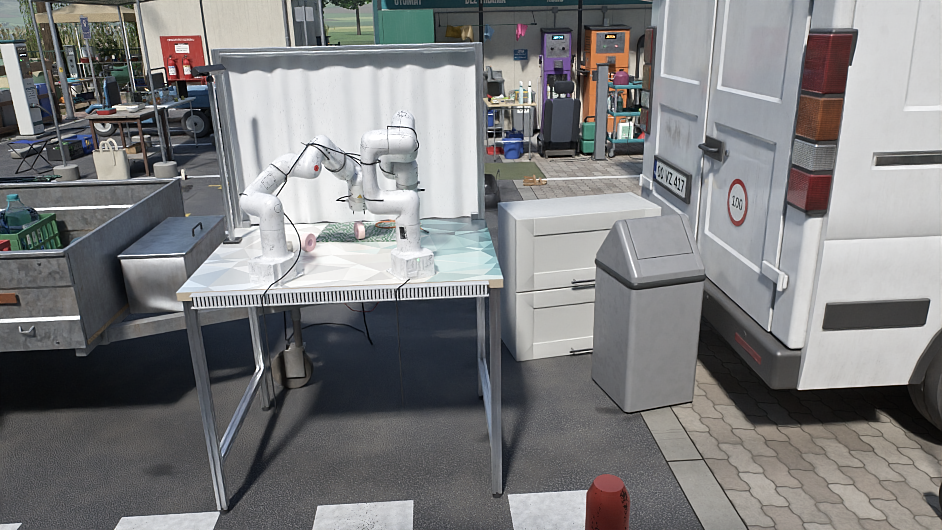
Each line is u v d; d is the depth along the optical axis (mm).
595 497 1416
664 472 2734
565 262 3532
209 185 7860
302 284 2298
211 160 9341
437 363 3647
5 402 3355
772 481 2667
